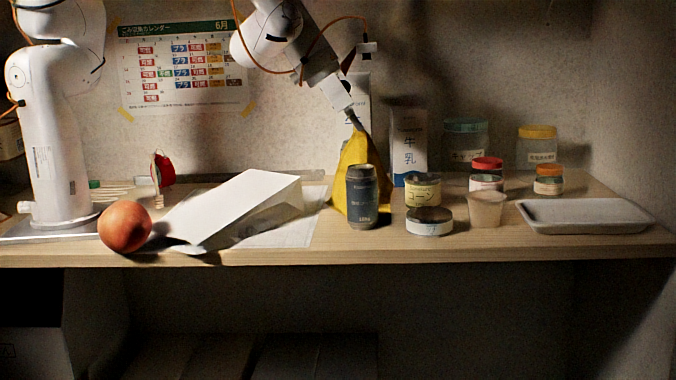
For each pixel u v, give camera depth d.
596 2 1.157
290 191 1.028
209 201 0.993
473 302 1.385
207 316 1.445
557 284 1.358
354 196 0.928
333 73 0.947
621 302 1.075
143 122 1.314
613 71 1.085
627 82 1.024
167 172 1.231
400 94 1.257
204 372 1.265
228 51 1.255
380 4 1.207
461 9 1.199
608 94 1.114
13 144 1.239
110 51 1.272
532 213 0.975
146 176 1.325
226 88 1.278
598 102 1.168
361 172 0.918
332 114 1.280
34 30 0.906
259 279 1.406
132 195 1.225
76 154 0.994
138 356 1.338
